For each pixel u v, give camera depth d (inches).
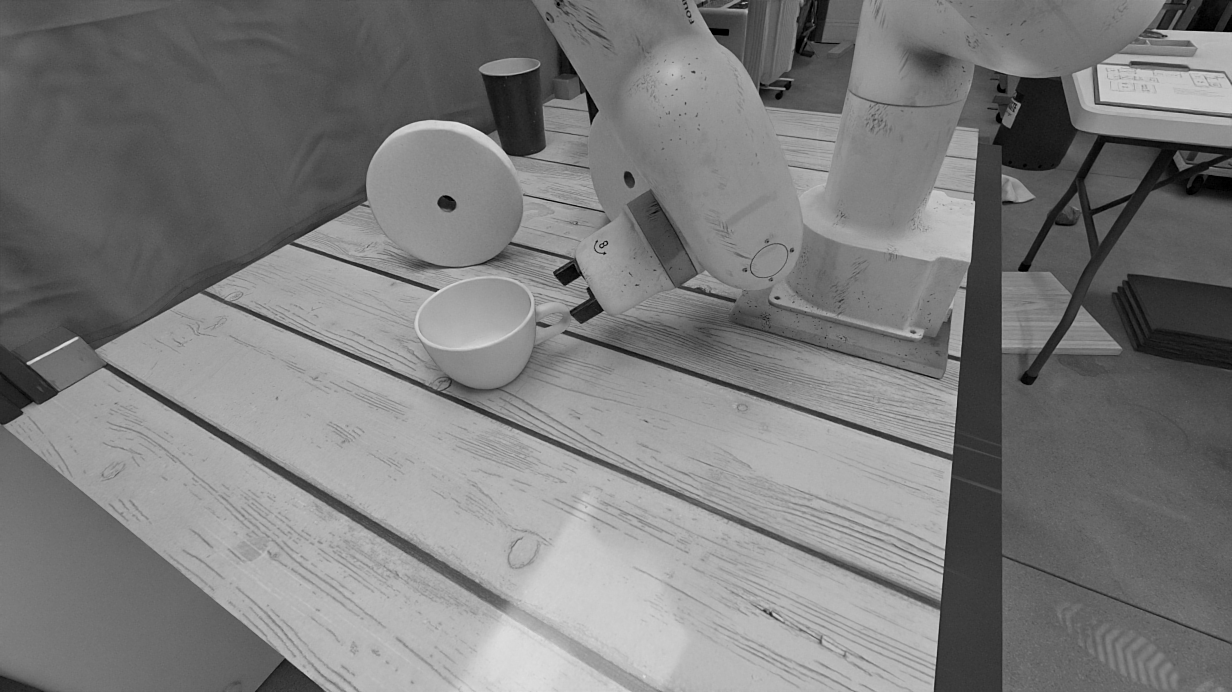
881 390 16.00
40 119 17.28
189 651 32.41
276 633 11.63
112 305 19.87
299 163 25.18
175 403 17.29
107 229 19.39
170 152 20.32
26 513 23.64
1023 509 46.27
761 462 14.29
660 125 10.82
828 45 170.04
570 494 13.87
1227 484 46.97
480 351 14.86
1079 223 80.99
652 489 13.85
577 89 39.74
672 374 17.01
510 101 29.26
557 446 15.09
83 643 27.15
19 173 16.84
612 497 13.73
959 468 13.94
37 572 24.61
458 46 31.04
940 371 15.97
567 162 30.54
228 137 22.09
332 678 10.90
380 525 13.50
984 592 11.56
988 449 14.33
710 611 11.47
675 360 17.50
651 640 11.10
